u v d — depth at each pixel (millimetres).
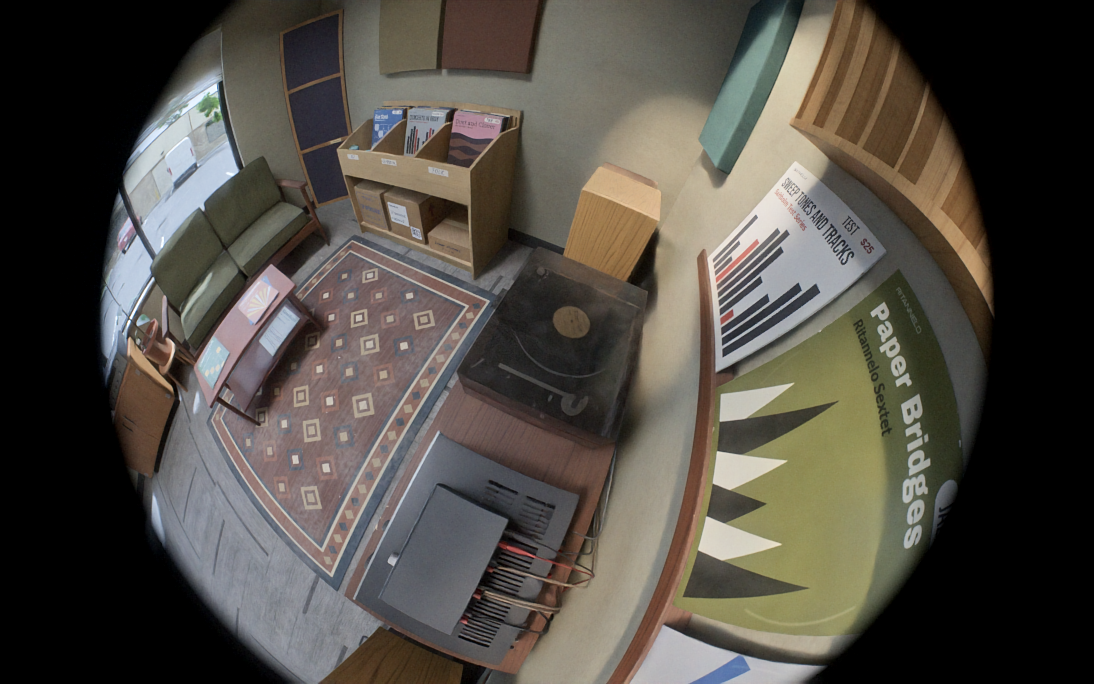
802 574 70
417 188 1226
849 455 101
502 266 1764
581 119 1125
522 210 1711
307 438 882
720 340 385
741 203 515
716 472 253
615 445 581
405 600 206
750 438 233
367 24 754
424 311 1449
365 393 1107
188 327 550
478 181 1162
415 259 1677
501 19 736
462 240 1534
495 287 1648
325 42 751
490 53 904
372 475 895
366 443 971
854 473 87
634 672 90
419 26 781
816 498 111
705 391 341
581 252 869
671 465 426
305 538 584
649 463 512
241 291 937
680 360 604
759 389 257
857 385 123
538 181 1502
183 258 521
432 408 1153
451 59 956
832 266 194
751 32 352
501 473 422
